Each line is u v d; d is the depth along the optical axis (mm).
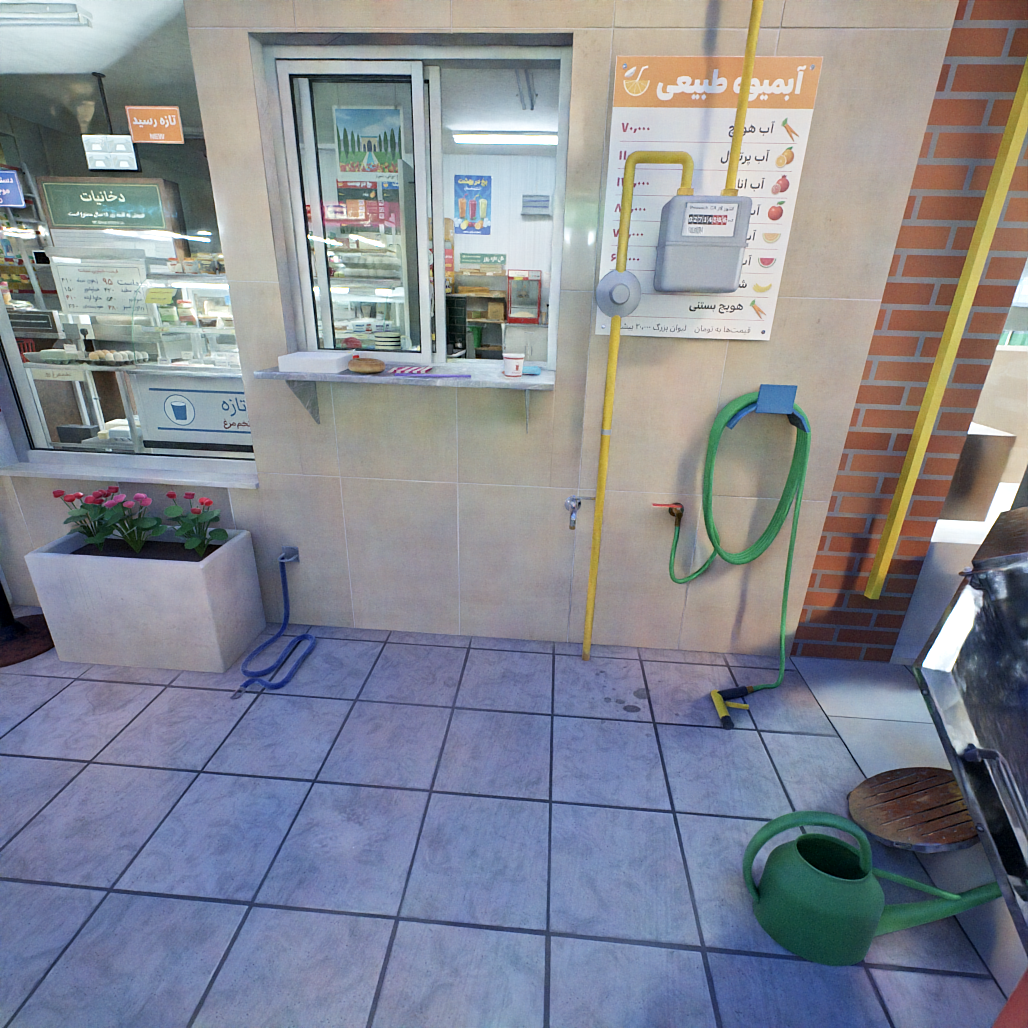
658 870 1213
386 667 1845
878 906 1005
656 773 1462
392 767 1455
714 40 1332
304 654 1864
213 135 1487
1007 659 1197
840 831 1317
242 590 1870
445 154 7066
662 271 1393
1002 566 1276
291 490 1862
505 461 1767
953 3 1273
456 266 7551
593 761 1494
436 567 1931
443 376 1509
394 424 1749
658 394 1652
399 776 1428
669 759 1507
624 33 1340
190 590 1678
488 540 1876
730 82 1349
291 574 1986
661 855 1246
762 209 1443
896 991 1010
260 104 1472
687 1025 955
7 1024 930
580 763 1486
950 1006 991
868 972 1040
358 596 2000
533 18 1341
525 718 1641
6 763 1431
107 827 1271
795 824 1019
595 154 1437
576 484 1778
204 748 1498
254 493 1878
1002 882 948
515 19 1345
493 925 1099
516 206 7225
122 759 1454
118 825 1276
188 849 1226
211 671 1791
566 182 1466
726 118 1376
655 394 1653
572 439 1723
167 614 1719
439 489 1820
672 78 1354
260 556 1968
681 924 1108
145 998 968
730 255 1356
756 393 1593
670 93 1366
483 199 7223
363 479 1828
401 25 1366
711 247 1352
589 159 1442
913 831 1207
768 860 1092
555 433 1720
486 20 1350
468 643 1986
